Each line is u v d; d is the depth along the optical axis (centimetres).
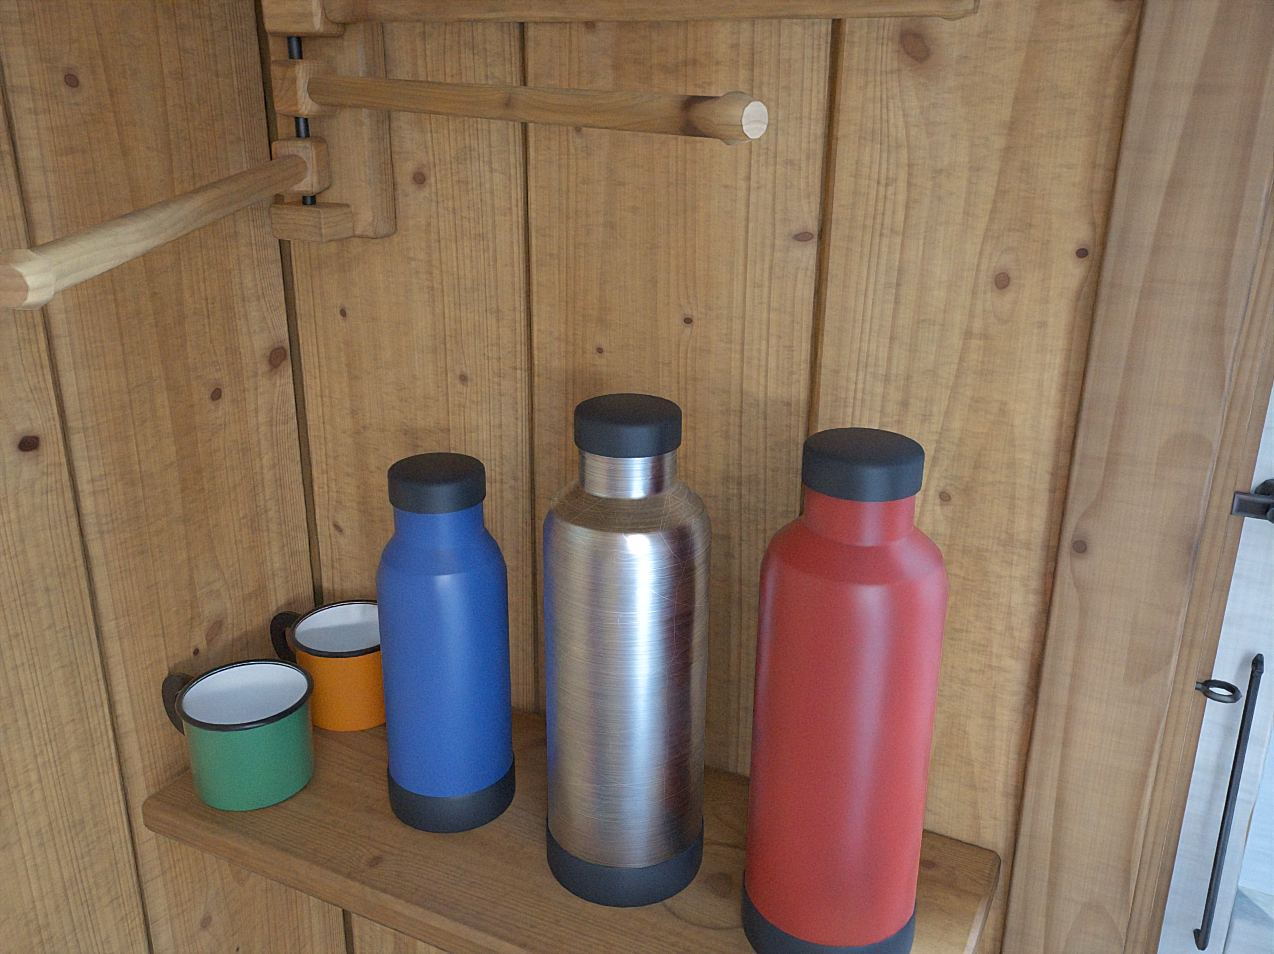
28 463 60.5
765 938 55.0
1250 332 50.3
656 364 64.3
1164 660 54.8
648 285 63.0
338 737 73.2
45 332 60.3
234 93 68.7
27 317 59.1
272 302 74.2
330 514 79.9
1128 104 48.5
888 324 57.5
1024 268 53.7
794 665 49.5
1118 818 58.3
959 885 60.7
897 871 52.6
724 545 65.9
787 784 51.5
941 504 59.1
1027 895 62.0
